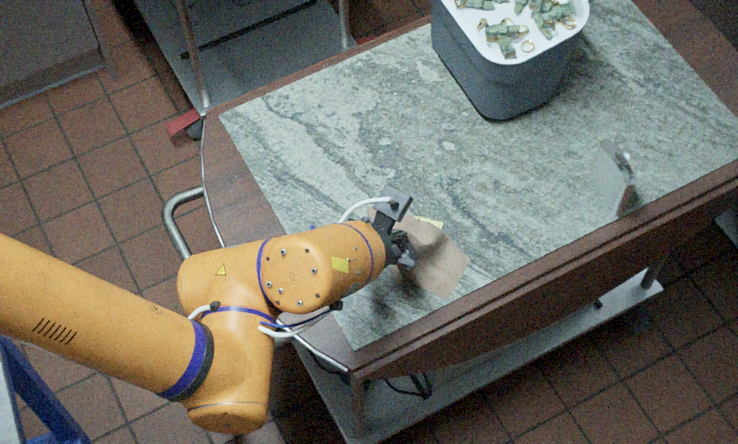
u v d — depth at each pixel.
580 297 1.797
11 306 1.041
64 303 1.078
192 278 1.349
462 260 1.644
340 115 1.797
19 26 2.480
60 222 2.582
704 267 2.488
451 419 2.308
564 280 1.676
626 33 1.877
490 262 1.647
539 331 2.220
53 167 2.666
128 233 2.562
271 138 1.775
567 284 1.701
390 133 1.776
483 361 2.193
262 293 1.306
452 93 1.817
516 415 2.310
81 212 2.595
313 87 1.829
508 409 2.317
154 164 2.664
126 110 2.752
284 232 1.685
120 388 2.359
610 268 1.747
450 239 1.648
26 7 2.444
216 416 1.246
